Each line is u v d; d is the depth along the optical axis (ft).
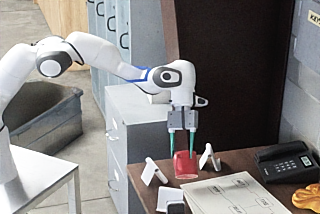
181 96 7.466
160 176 7.668
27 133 12.034
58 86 13.471
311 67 7.376
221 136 9.299
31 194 7.719
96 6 12.502
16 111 12.356
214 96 8.921
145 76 7.493
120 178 10.450
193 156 7.502
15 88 7.357
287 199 7.465
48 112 12.414
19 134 11.784
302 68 8.226
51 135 12.764
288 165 7.866
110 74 12.854
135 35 10.679
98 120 14.400
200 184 7.719
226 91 8.935
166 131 9.652
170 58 8.570
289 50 8.502
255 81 8.987
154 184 7.744
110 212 11.130
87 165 12.585
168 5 8.000
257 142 9.538
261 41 8.690
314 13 7.132
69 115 13.158
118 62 7.350
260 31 8.609
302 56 7.547
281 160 8.019
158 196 7.215
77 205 8.606
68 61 7.066
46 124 12.515
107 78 13.244
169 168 8.088
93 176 12.211
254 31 8.583
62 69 7.033
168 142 9.762
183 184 7.704
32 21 21.023
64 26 16.440
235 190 7.614
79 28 16.577
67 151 13.097
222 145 9.385
